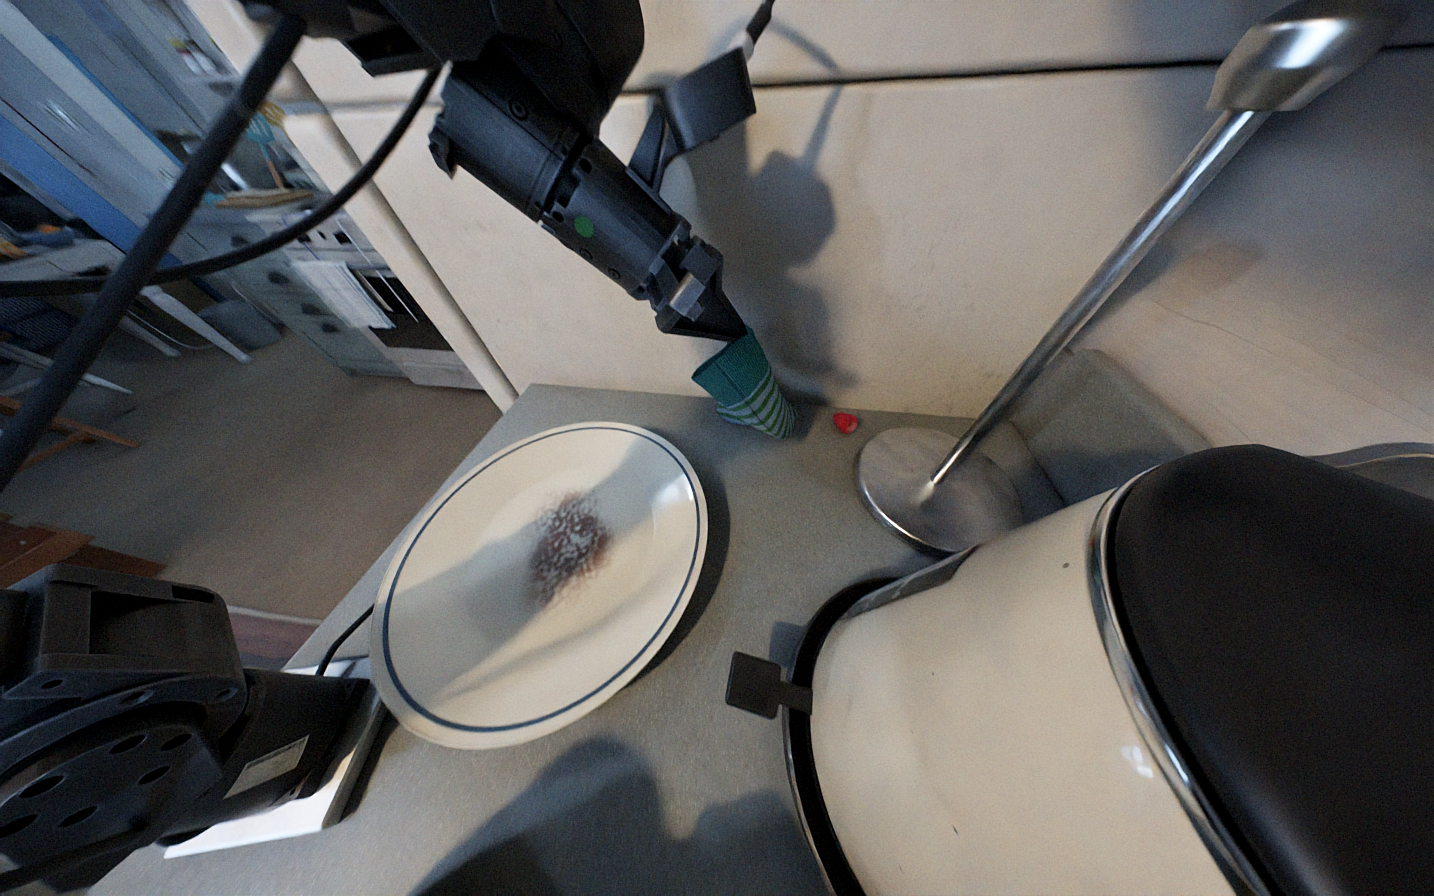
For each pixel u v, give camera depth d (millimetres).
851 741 127
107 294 84
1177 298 241
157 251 87
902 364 356
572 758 193
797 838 170
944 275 284
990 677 72
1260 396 196
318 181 1466
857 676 133
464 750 197
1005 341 318
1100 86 194
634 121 240
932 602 107
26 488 1516
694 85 151
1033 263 267
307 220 137
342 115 267
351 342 1776
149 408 1896
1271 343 194
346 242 1231
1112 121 204
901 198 249
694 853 167
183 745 127
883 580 234
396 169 290
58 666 104
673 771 188
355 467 1529
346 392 1930
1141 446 236
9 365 2276
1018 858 62
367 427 1715
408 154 279
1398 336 155
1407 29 159
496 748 197
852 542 276
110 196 1977
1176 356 238
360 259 1295
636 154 176
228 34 240
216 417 1817
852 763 125
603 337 393
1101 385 268
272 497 1429
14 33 1476
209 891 165
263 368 2143
